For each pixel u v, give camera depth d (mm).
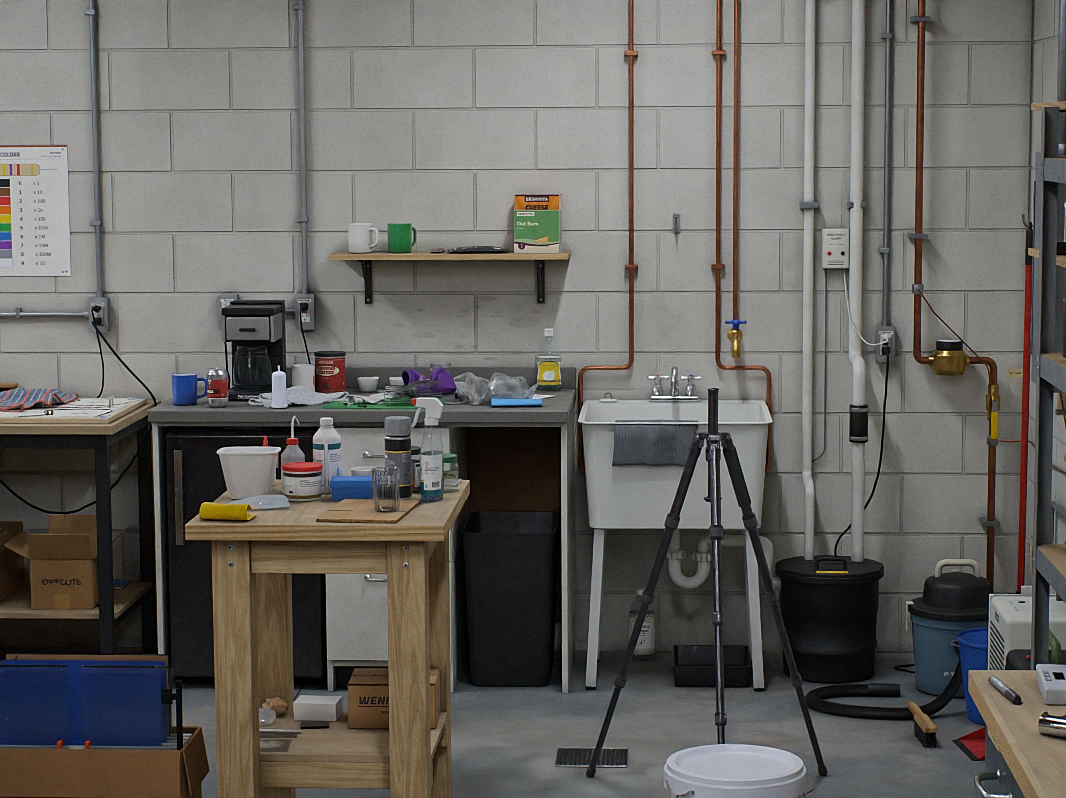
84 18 7744
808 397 7693
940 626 7176
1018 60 7577
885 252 7649
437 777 5977
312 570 5421
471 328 7787
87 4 7738
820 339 7722
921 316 7693
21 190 7821
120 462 7917
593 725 6908
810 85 7573
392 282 7785
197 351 7853
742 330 7734
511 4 7653
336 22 7695
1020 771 3238
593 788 6248
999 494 7747
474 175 7730
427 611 5452
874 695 7227
